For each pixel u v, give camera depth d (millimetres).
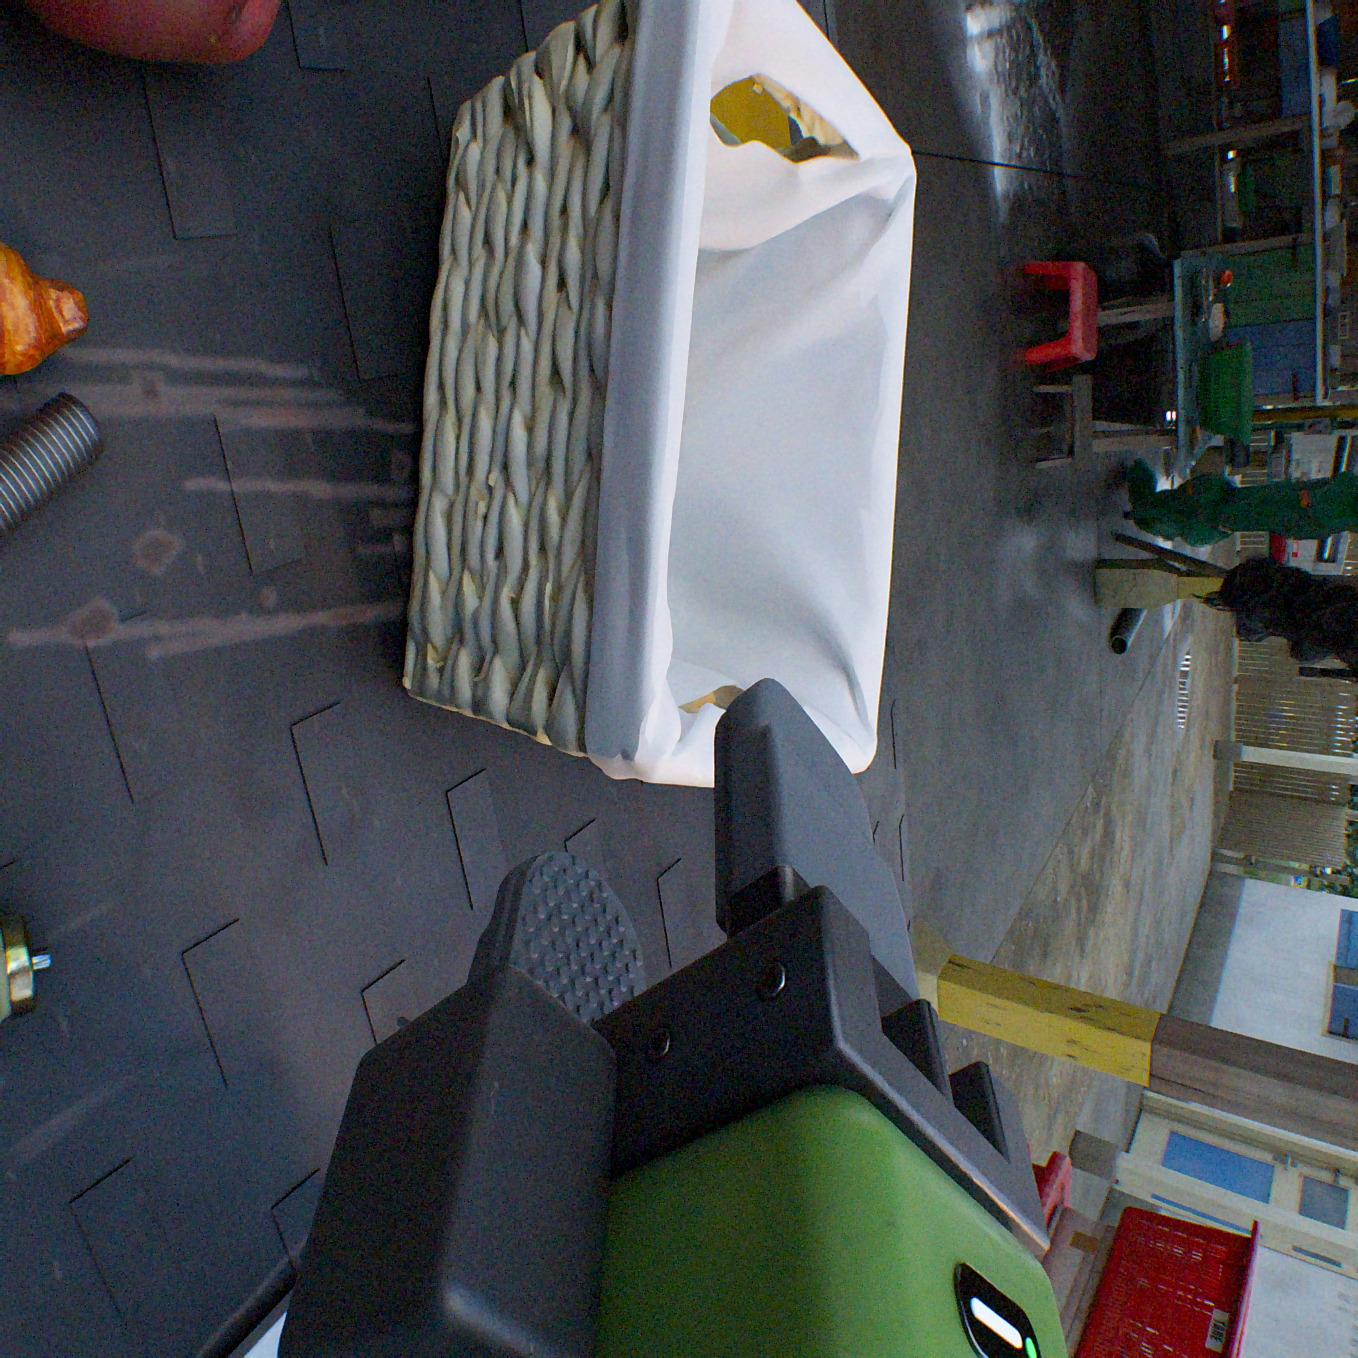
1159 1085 1507
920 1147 95
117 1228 275
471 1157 84
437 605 328
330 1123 338
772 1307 74
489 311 317
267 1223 319
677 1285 82
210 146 280
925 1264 78
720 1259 80
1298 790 8257
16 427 235
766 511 375
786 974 97
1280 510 2855
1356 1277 4357
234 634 300
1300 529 2802
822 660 369
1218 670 7484
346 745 335
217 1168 303
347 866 339
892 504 362
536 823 414
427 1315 75
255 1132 314
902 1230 77
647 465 249
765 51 294
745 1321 75
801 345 371
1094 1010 1605
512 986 99
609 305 274
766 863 121
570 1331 82
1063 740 3646
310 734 323
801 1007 93
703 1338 77
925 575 2462
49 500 253
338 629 331
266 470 304
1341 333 4732
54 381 251
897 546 2315
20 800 251
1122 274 3089
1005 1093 119
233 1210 308
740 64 296
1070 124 3376
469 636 315
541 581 289
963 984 1755
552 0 388
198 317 283
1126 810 4737
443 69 348
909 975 137
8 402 242
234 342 293
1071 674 3682
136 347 269
